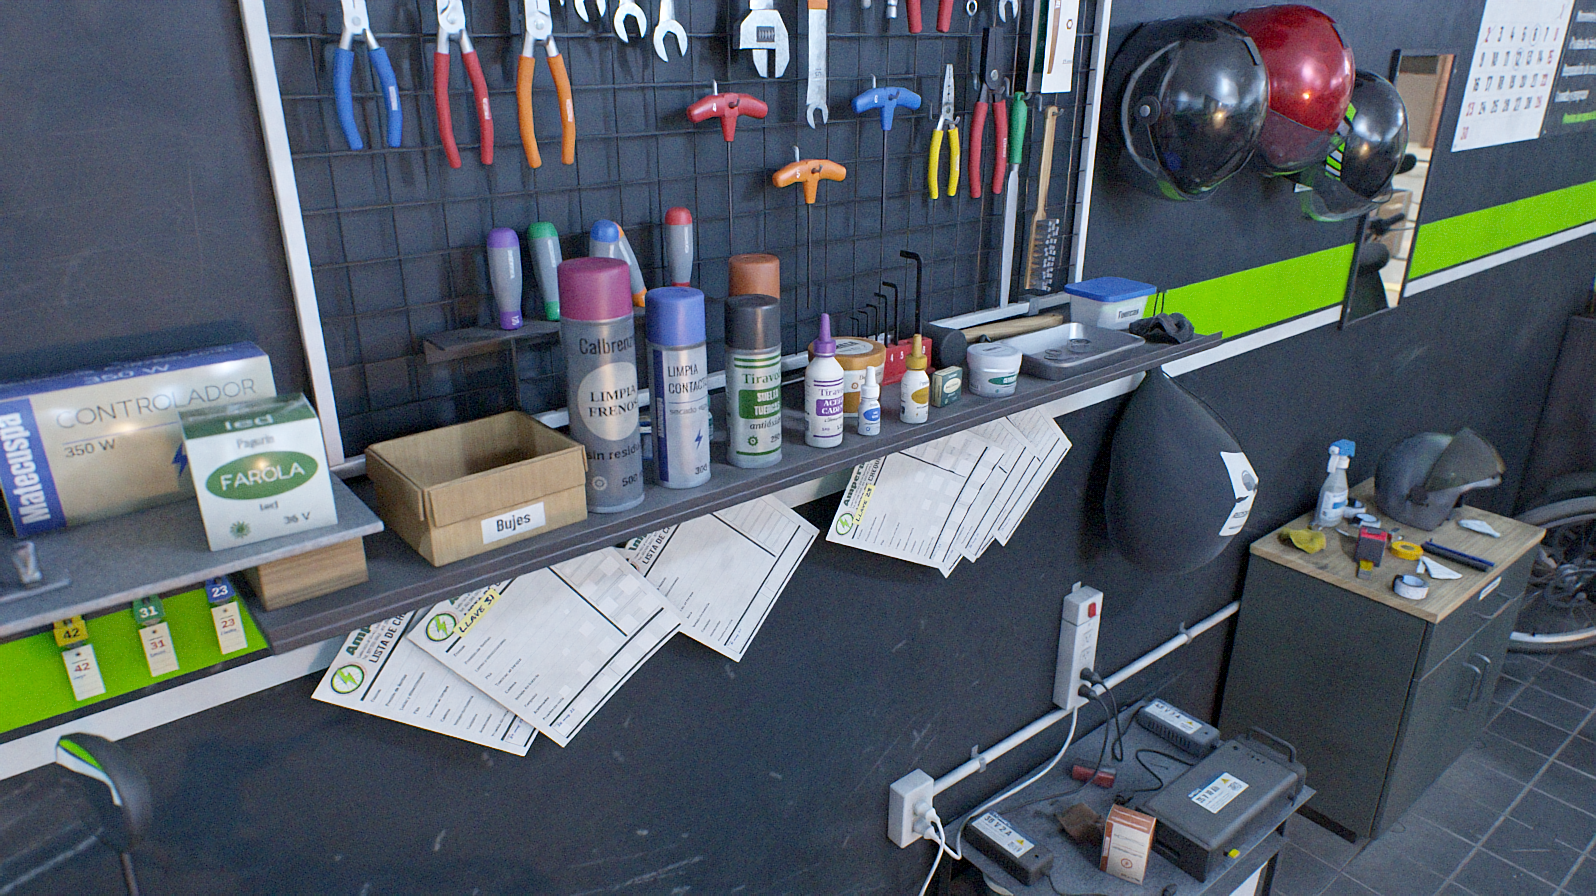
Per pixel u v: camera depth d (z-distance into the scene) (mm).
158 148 870
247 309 950
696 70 1169
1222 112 1526
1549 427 3759
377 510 1000
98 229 860
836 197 1354
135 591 729
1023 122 1461
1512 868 2374
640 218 1180
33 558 718
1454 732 2540
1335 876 2351
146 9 837
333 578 849
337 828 1166
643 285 1144
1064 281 1720
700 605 1367
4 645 906
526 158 1074
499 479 902
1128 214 1779
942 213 1489
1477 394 3249
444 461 1005
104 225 862
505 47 1027
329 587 849
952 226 1510
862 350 1237
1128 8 1615
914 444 1186
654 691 1410
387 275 1020
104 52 828
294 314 976
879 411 1181
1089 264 1750
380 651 1092
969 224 1532
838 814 1763
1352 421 2676
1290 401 2406
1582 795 2601
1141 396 1885
